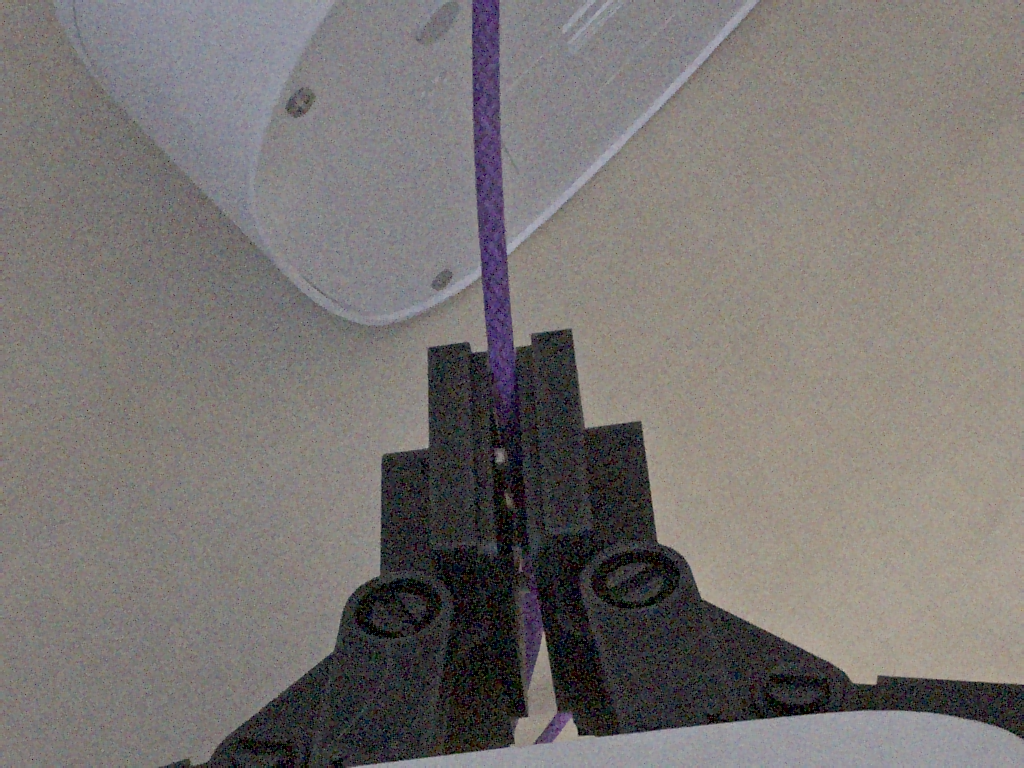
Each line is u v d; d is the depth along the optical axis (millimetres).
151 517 454
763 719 186
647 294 436
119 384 456
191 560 452
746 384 432
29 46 462
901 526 426
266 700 449
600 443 236
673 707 198
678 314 435
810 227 431
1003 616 422
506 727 228
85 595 456
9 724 459
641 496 229
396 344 446
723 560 432
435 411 231
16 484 460
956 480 424
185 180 455
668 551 213
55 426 459
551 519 216
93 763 455
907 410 426
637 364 436
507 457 234
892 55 429
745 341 433
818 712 201
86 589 456
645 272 437
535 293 441
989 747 180
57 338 459
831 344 429
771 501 431
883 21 429
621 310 437
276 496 449
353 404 447
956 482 424
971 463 424
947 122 426
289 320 450
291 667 448
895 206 428
